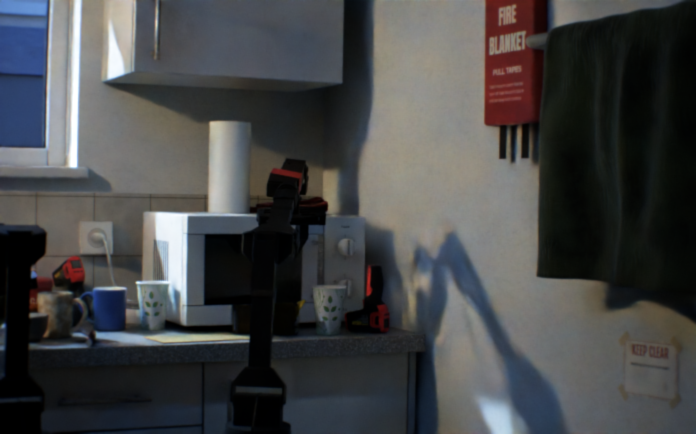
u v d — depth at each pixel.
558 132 2.081
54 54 3.040
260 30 2.844
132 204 3.009
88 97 2.960
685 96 1.796
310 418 2.623
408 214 2.824
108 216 2.981
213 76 2.813
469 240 2.576
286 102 3.207
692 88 1.789
